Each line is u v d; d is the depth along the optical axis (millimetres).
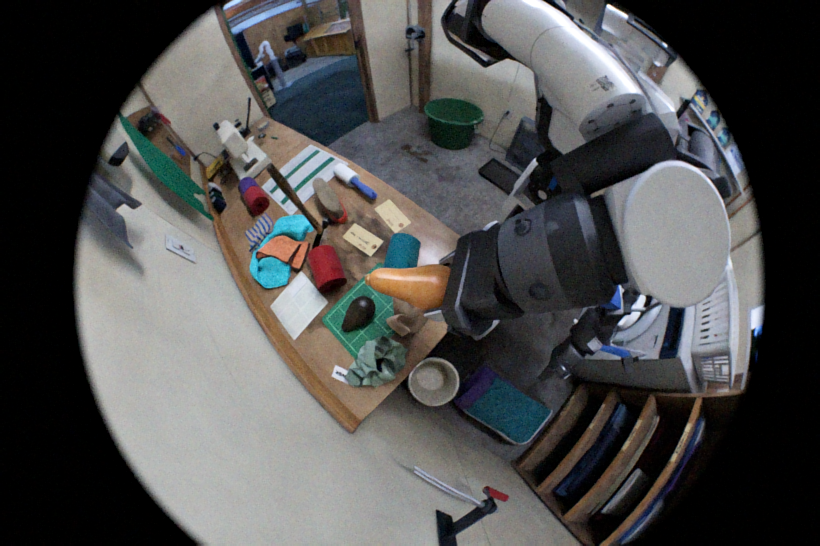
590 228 92
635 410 663
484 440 1109
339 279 534
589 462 569
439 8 666
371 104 1684
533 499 542
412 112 1988
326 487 204
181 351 173
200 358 208
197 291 304
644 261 56
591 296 103
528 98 1142
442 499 341
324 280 505
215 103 555
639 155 60
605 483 356
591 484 477
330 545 91
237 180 741
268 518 81
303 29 2621
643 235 54
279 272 570
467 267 205
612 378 797
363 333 543
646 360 494
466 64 1172
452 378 1117
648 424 416
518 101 1230
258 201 614
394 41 1085
